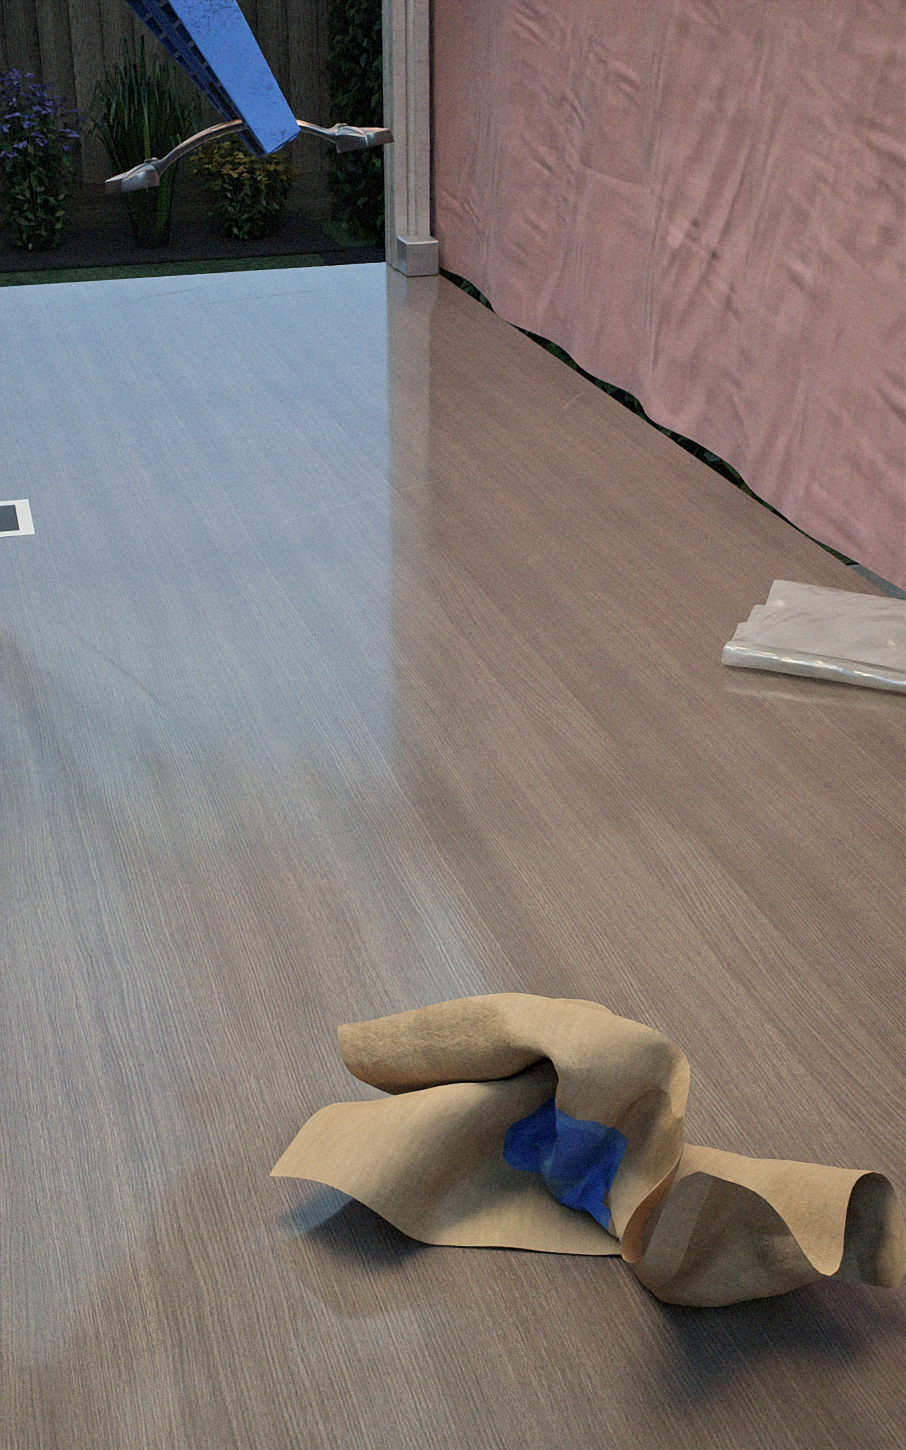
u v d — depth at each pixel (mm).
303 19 5950
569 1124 601
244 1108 682
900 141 1073
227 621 1103
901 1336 577
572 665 1043
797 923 796
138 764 934
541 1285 598
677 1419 547
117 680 1027
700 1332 579
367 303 1847
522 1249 613
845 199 1133
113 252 5667
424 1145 609
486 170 1815
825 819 879
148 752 946
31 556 1203
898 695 1005
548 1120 641
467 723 976
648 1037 597
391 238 1986
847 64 1110
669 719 979
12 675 1033
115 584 1158
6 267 5477
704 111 1327
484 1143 631
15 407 1516
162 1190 641
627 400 3943
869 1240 582
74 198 5987
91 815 886
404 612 1115
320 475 1353
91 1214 630
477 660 1050
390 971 763
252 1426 546
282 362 1642
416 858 847
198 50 849
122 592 1146
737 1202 561
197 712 989
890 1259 574
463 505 1291
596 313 1572
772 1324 582
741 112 1278
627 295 1521
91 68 5835
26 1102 685
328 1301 592
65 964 769
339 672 1035
